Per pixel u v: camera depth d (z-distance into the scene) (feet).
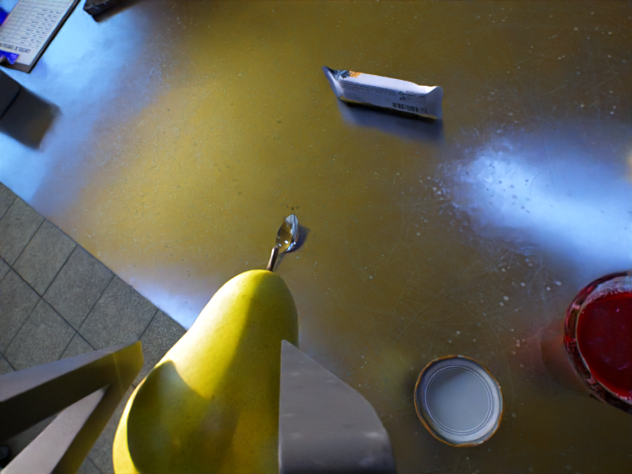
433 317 1.396
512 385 1.257
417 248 1.494
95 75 2.454
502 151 1.519
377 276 1.504
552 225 1.378
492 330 1.326
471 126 1.591
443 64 1.726
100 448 4.716
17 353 5.586
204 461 0.369
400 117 1.702
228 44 2.179
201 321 0.495
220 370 0.423
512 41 1.663
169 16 2.427
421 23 1.835
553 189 1.417
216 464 0.372
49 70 2.631
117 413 4.803
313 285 1.568
